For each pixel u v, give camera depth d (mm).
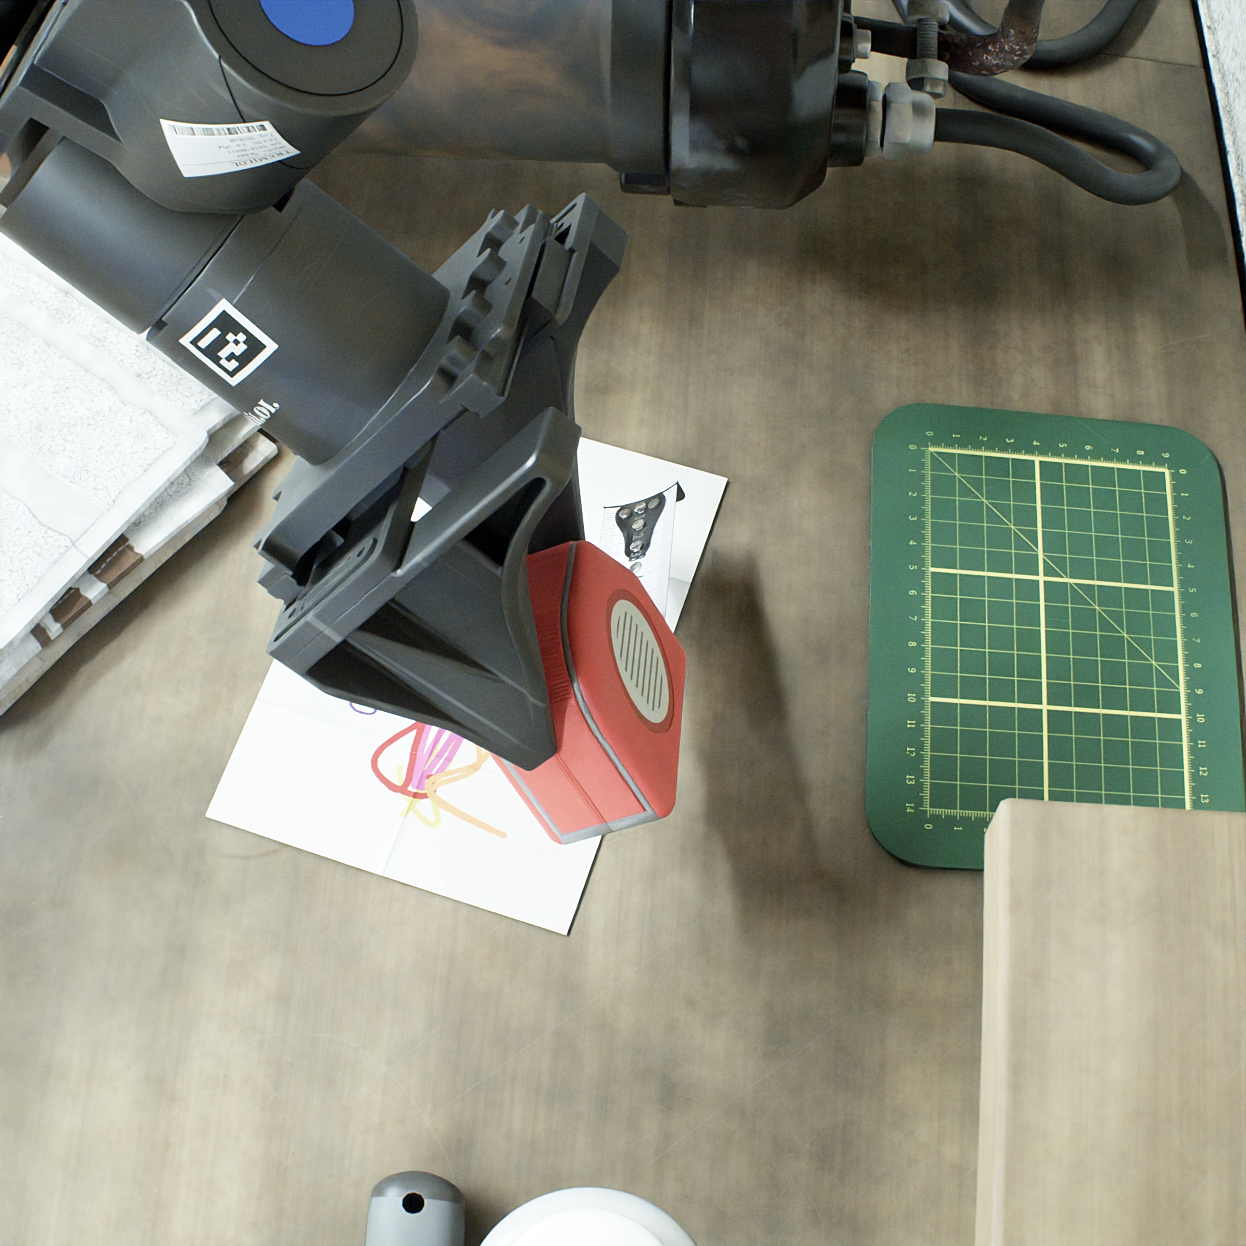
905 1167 576
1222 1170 280
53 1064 589
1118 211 749
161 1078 588
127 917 613
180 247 439
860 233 741
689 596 667
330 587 471
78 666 655
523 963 607
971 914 614
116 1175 573
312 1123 582
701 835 627
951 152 762
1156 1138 283
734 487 687
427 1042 595
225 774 635
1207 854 305
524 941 610
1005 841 307
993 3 804
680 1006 600
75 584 650
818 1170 576
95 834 626
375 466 461
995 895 306
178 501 666
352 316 456
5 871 620
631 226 742
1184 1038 291
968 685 648
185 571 672
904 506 680
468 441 543
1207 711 643
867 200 749
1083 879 303
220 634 660
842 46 595
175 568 672
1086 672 650
